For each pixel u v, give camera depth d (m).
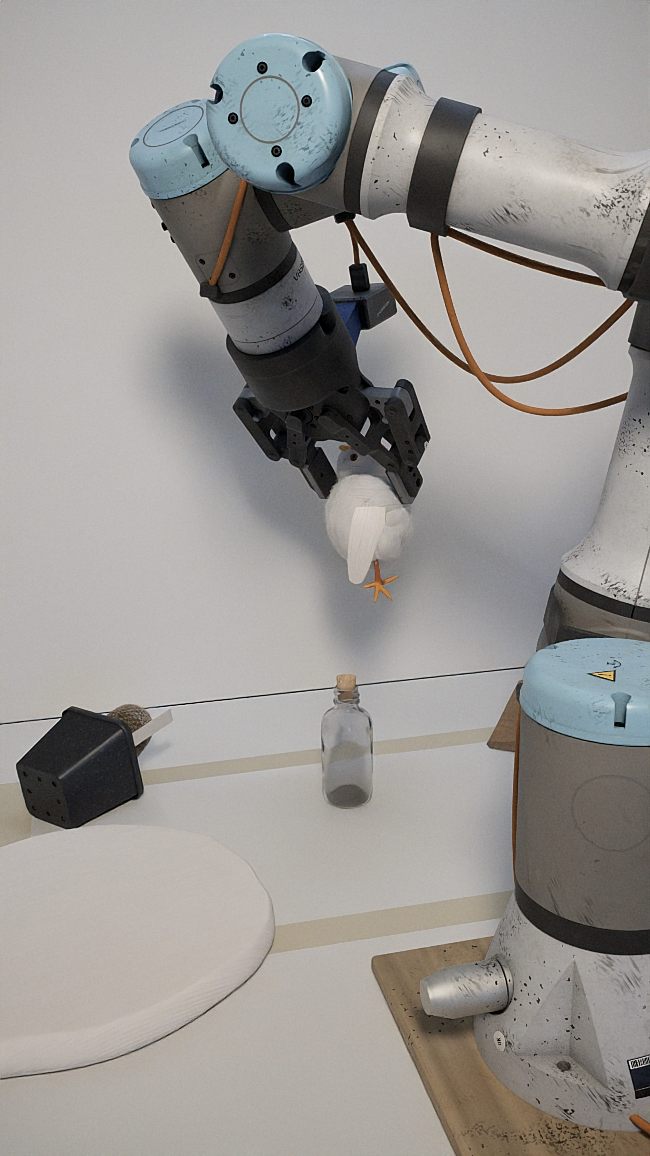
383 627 1.047
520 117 0.949
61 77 0.853
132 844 0.723
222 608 1.001
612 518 0.583
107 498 0.948
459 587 1.056
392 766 0.884
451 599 1.057
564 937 0.503
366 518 0.766
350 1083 0.542
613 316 0.541
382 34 0.903
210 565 0.987
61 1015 0.559
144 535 0.965
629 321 1.026
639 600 0.567
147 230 0.898
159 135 0.588
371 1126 0.515
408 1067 0.552
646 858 0.480
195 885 0.674
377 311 0.746
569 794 0.482
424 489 1.019
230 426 0.958
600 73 0.956
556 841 0.493
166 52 0.866
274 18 0.879
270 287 0.634
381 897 0.700
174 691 1.011
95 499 0.946
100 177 0.879
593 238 0.461
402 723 0.967
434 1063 0.540
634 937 0.491
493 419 1.018
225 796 0.837
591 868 0.486
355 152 0.466
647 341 0.545
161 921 0.638
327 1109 0.526
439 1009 0.518
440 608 1.056
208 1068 0.553
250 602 1.006
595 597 0.580
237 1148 0.503
